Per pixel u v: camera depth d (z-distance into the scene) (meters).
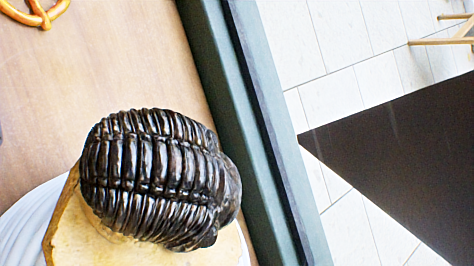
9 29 0.289
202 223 0.227
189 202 0.224
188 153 0.221
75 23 0.322
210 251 0.259
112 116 0.217
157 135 0.217
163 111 0.227
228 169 0.248
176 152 0.217
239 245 0.273
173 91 0.378
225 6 0.395
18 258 0.224
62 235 0.210
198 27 0.390
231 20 0.395
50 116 0.300
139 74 0.356
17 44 0.291
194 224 0.224
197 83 0.398
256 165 0.400
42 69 0.301
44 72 0.301
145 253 0.227
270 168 0.413
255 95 0.402
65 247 0.210
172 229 0.215
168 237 0.220
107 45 0.339
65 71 0.312
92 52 0.329
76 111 0.314
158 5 0.379
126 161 0.204
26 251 0.226
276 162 0.409
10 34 0.289
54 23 0.311
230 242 0.269
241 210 0.416
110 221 0.206
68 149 0.306
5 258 0.226
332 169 0.062
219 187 0.237
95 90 0.326
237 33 0.395
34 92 0.295
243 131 0.395
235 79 0.396
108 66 0.337
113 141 0.207
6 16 0.289
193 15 0.390
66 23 0.318
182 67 0.389
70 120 0.310
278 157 0.411
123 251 0.220
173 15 0.389
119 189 0.205
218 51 0.386
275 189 0.414
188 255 0.248
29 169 0.286
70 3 0.322
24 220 0.236
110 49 0.340
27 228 0.231
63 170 0.301
